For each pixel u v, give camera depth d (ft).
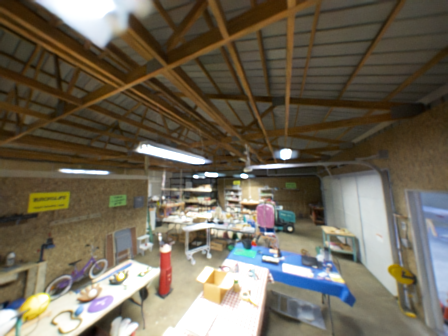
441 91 6.342
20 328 4.323
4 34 9.311
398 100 7.808
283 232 20.567
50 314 5.273
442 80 6.071
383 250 9.742
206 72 10.095
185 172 42.967
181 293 9.402
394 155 8.602
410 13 4.368
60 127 17.489
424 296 7.268
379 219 9.950
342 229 14.361
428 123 6.512
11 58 10.253
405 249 8.233
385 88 7.288
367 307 8.242
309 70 7.553
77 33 9.945
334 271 7.701
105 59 12.283
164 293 9.196
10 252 7.972
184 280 10.649
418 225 7.600
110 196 13.076
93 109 6.251
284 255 9.419
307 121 13.339
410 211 7.772
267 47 6.926
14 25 2.908
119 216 13.686
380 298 8.866
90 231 11.601
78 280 9.957
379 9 4.481
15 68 11.055
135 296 9.186
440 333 6.775
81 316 5.226
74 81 6.665
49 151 20.870
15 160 18.864
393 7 4.349
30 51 10.420
